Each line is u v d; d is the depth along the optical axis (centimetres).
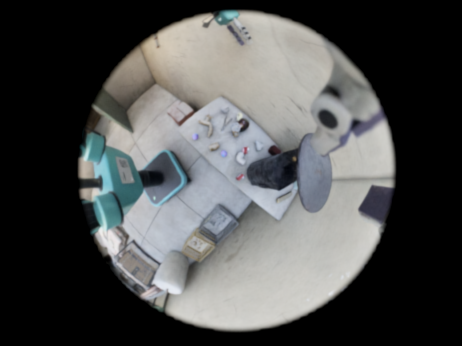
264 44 11.9
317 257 19.6
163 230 86.5
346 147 22.0
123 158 26.3
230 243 81.6
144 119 84.9
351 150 20.1
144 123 85.4
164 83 75.7
